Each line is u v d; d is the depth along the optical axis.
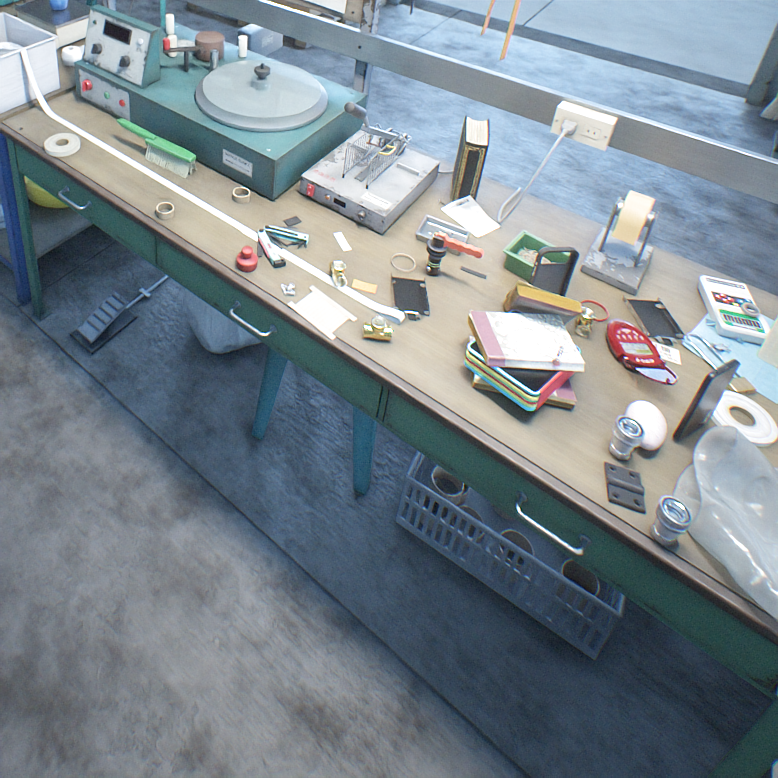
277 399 2.060
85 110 2.070
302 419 2.001
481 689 1.438
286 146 1.668
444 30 4.670
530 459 1.083
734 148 1.385
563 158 3.261
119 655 1.484
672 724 1.390
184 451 1.908
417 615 1.558
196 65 2.071
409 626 1.538
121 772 1.317
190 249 1.516
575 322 1.339
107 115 2.044
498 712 1.404
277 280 1.433
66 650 1.491
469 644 1.509
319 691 1.432
